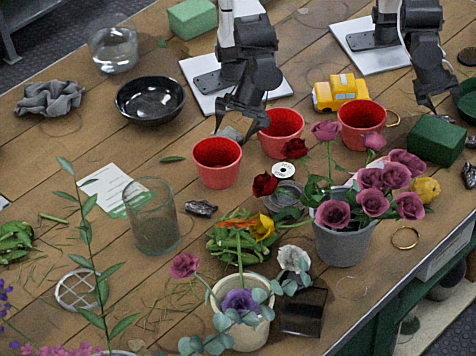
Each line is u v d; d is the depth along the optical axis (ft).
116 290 5.995
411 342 8.439
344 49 7.561
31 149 6.955
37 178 6.739
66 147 6.951
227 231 6.188
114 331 4.865
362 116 6.821
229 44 6.870
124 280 6.048
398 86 7.243
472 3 7.945
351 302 5.836
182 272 5.001
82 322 5.833
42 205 6.550
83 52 7.742
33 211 6.514
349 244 5.738
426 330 8.521
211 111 7.088
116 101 7.009
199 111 7.156
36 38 12.502
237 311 4.794
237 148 6.464
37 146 6.975
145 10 8.111
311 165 6.691
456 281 8.337
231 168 6.343
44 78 7.530
